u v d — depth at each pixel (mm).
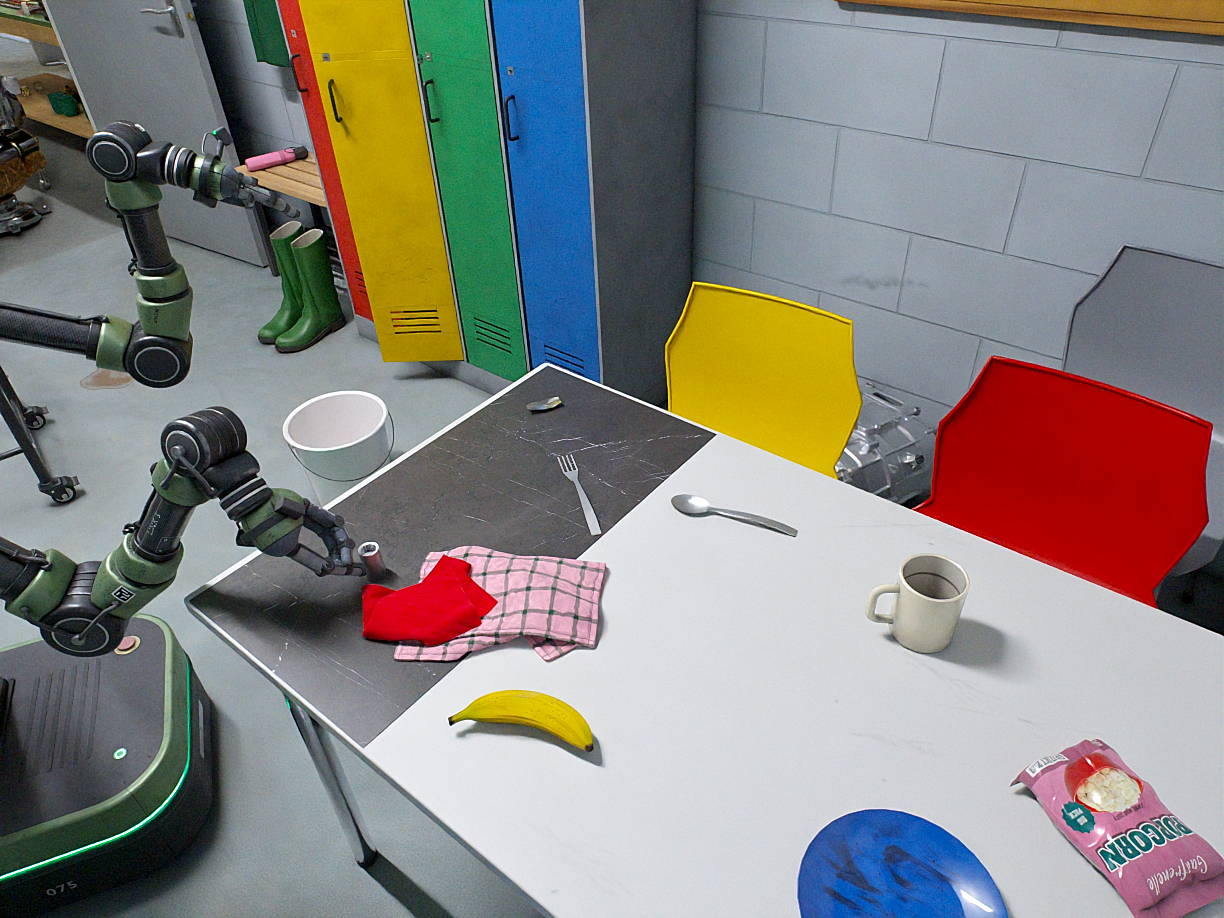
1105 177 1802
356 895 1565
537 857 863
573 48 1943
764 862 849
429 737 980
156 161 1274
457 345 2835
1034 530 1513
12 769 1510
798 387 1683
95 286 3664
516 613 1090
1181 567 1496
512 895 1553
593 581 1149
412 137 2422
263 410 2848
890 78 1977
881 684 1010
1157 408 1315
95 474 2609
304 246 3024
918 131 1997
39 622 1114
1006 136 1883
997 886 821
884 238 2184
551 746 964
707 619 1101
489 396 2855
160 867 1581
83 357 3183
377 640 1096
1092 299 1827
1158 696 981
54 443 2749
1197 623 1975
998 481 1526
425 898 1555
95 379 3053
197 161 1300
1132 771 873
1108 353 1854
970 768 920
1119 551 1424
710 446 1390
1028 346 2089
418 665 1061
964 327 2168
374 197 2530
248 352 3159
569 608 1086
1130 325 1808
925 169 2031
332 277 3167
